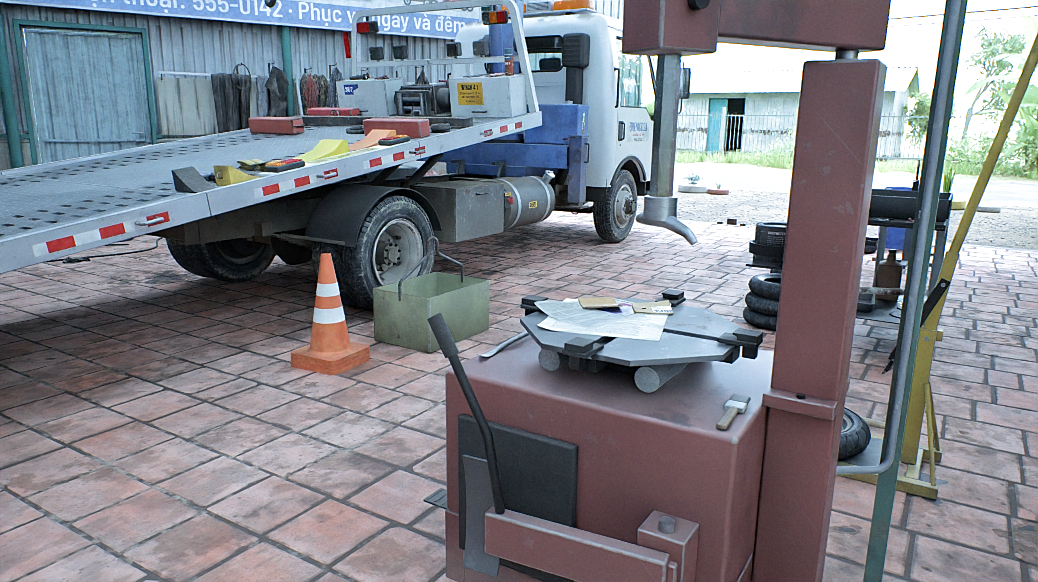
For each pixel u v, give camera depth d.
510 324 4.329
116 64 7.903
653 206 1.268
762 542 1.648
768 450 1.599
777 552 1.633
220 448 2.647
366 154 4.031
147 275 5.527
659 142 1.249
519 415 1.653
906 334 1.612
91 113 7.884
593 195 6.952
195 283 5.283
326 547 2.044
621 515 1.555
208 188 3.364
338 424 2.871
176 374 3.409
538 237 7.636
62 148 7.798
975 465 2.599
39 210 3.173
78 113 7.810
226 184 3.437
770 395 1.534
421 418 2.940
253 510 2.231
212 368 3.499
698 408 1.531
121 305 4.636
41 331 4.052
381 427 2.848
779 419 1.573
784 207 10.825
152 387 3.236
